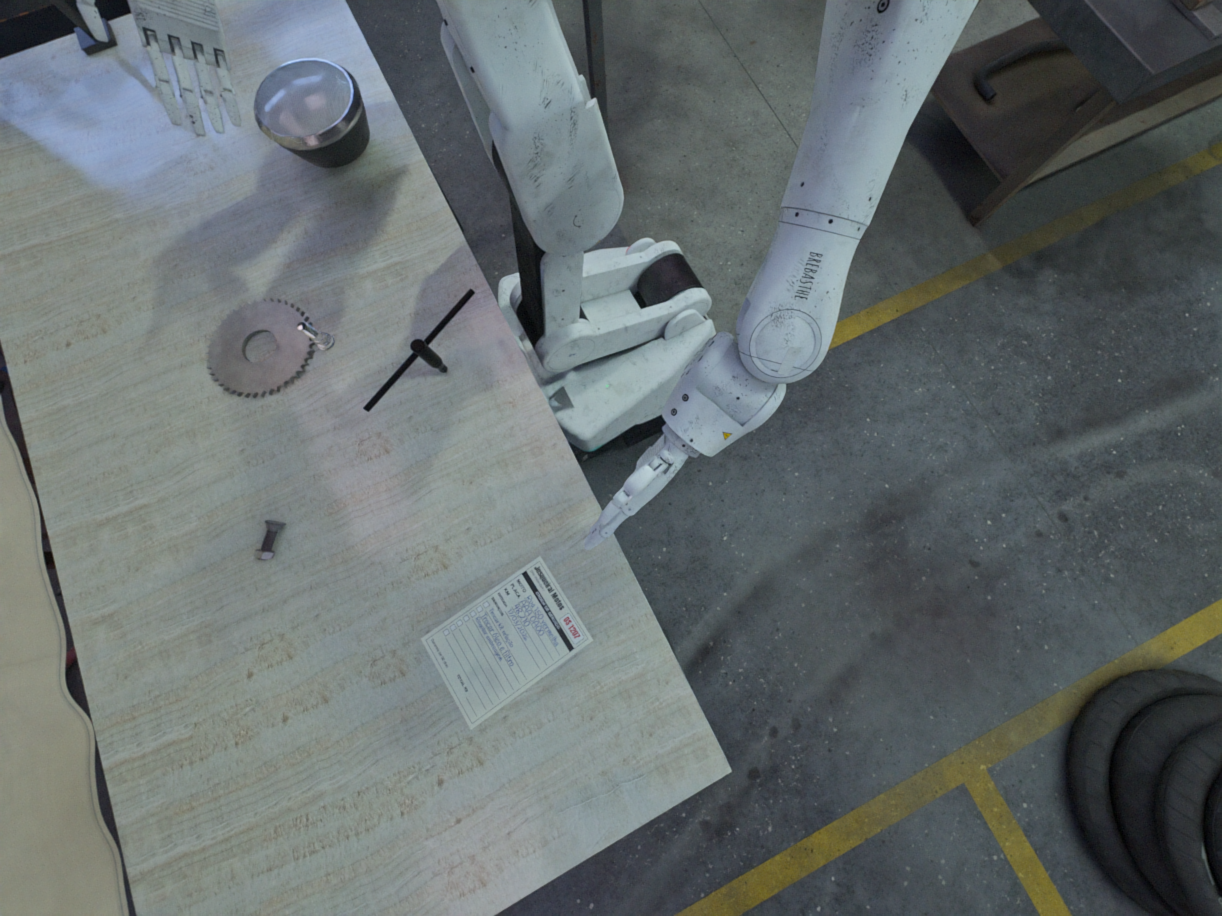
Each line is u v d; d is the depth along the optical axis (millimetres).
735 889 1254
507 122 485
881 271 1659
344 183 807
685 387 464
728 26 1909
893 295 1639
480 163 1770
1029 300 1631
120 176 812
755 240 1691
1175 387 1558
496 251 1687
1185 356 1582
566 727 618
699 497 1486
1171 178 1735
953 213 1710
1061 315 1618
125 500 688
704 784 603
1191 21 1132
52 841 549
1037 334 1603
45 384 729
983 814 1289
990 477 1495
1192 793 1074
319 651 641
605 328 1047
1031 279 1649
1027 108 1601
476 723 619
